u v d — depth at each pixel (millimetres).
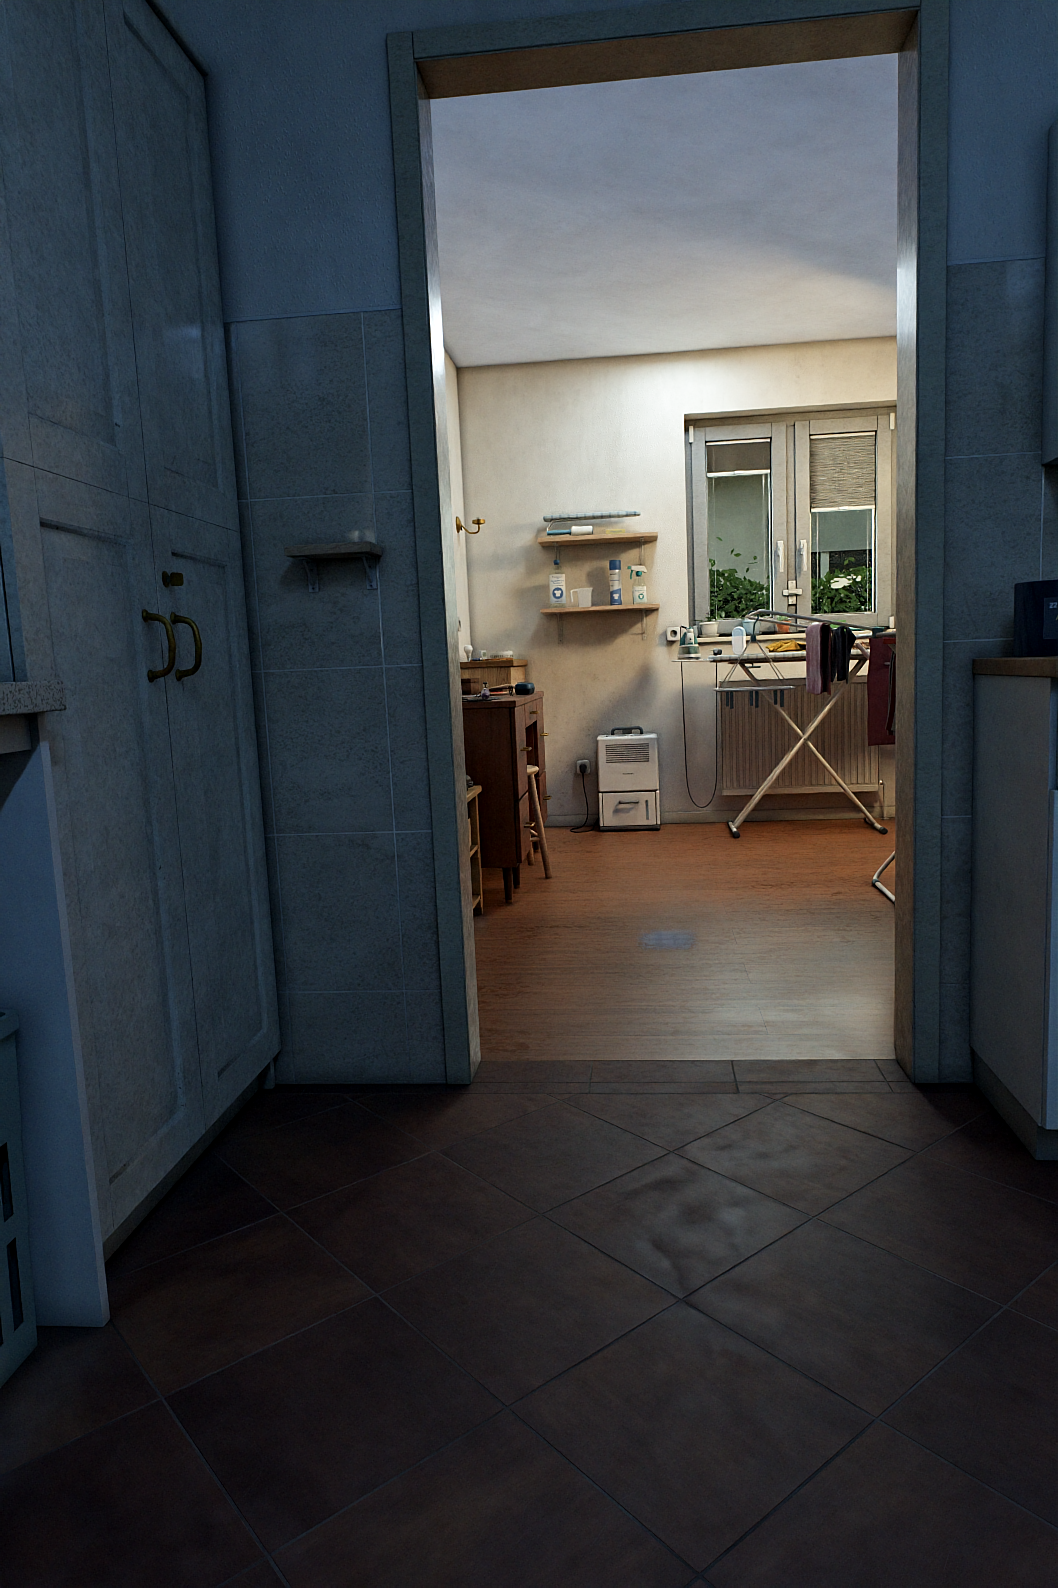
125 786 1560
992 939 1898
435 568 2017
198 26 1932
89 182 1520
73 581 1433
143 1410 1237
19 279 1336
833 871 4098
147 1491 1113
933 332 1873
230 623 1994
